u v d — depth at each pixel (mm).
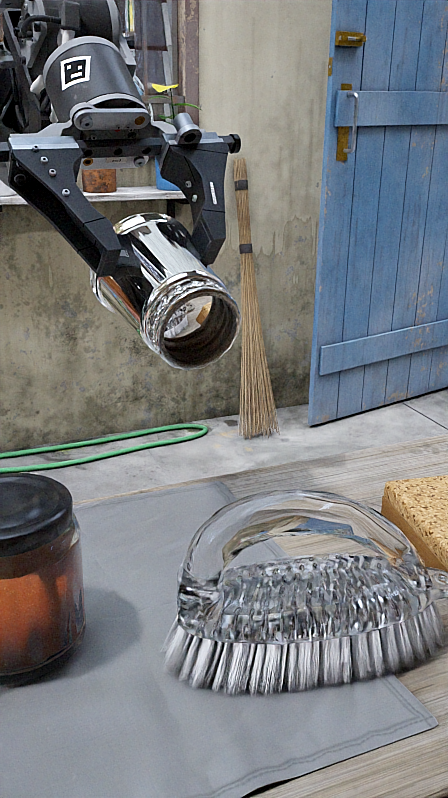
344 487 567
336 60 2290
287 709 360
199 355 453
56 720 353
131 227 467
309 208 2659
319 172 2627
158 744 338
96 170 2198
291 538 500
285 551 486
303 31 2441
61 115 495
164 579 455
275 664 362
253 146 2505
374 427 2736
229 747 337
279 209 2616
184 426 2695
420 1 2404
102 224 447
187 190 511
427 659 395
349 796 318
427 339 2911
